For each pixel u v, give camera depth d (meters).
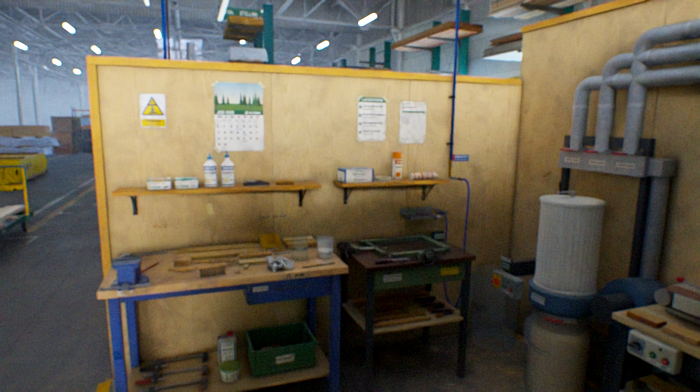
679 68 2.180
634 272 2.486
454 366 3.117
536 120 3.322
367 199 3.152
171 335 2.834
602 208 2.524
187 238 2.774
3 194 10.156
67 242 6.179
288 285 2.405
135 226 2.660
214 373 2.640
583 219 2.482
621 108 2.657
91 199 9.638
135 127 2.575
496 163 3.481
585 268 2.527
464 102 3.296
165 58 2.665
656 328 2.013
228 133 2.756
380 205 3.194
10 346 3.292
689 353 1.845
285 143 2.890
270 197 2.913
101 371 2.988
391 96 3.090
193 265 2.447
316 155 2.974
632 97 2.410
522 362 3.176
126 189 2.528
